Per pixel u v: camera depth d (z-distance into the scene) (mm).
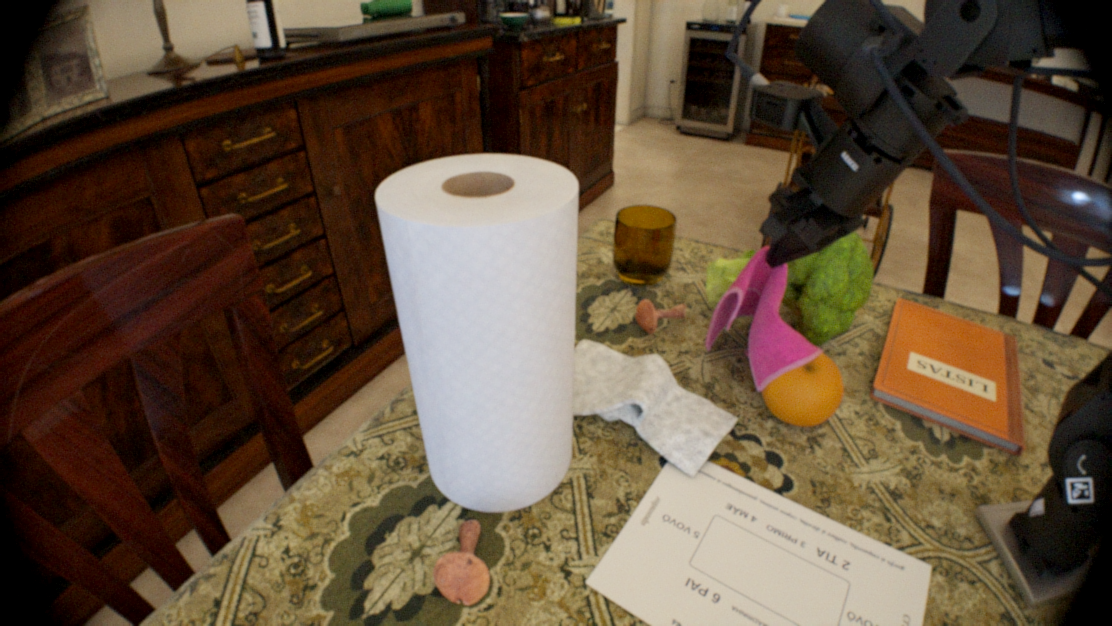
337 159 1369
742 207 2898
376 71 1372
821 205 407
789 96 387
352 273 1527
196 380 1167
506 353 310
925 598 322
